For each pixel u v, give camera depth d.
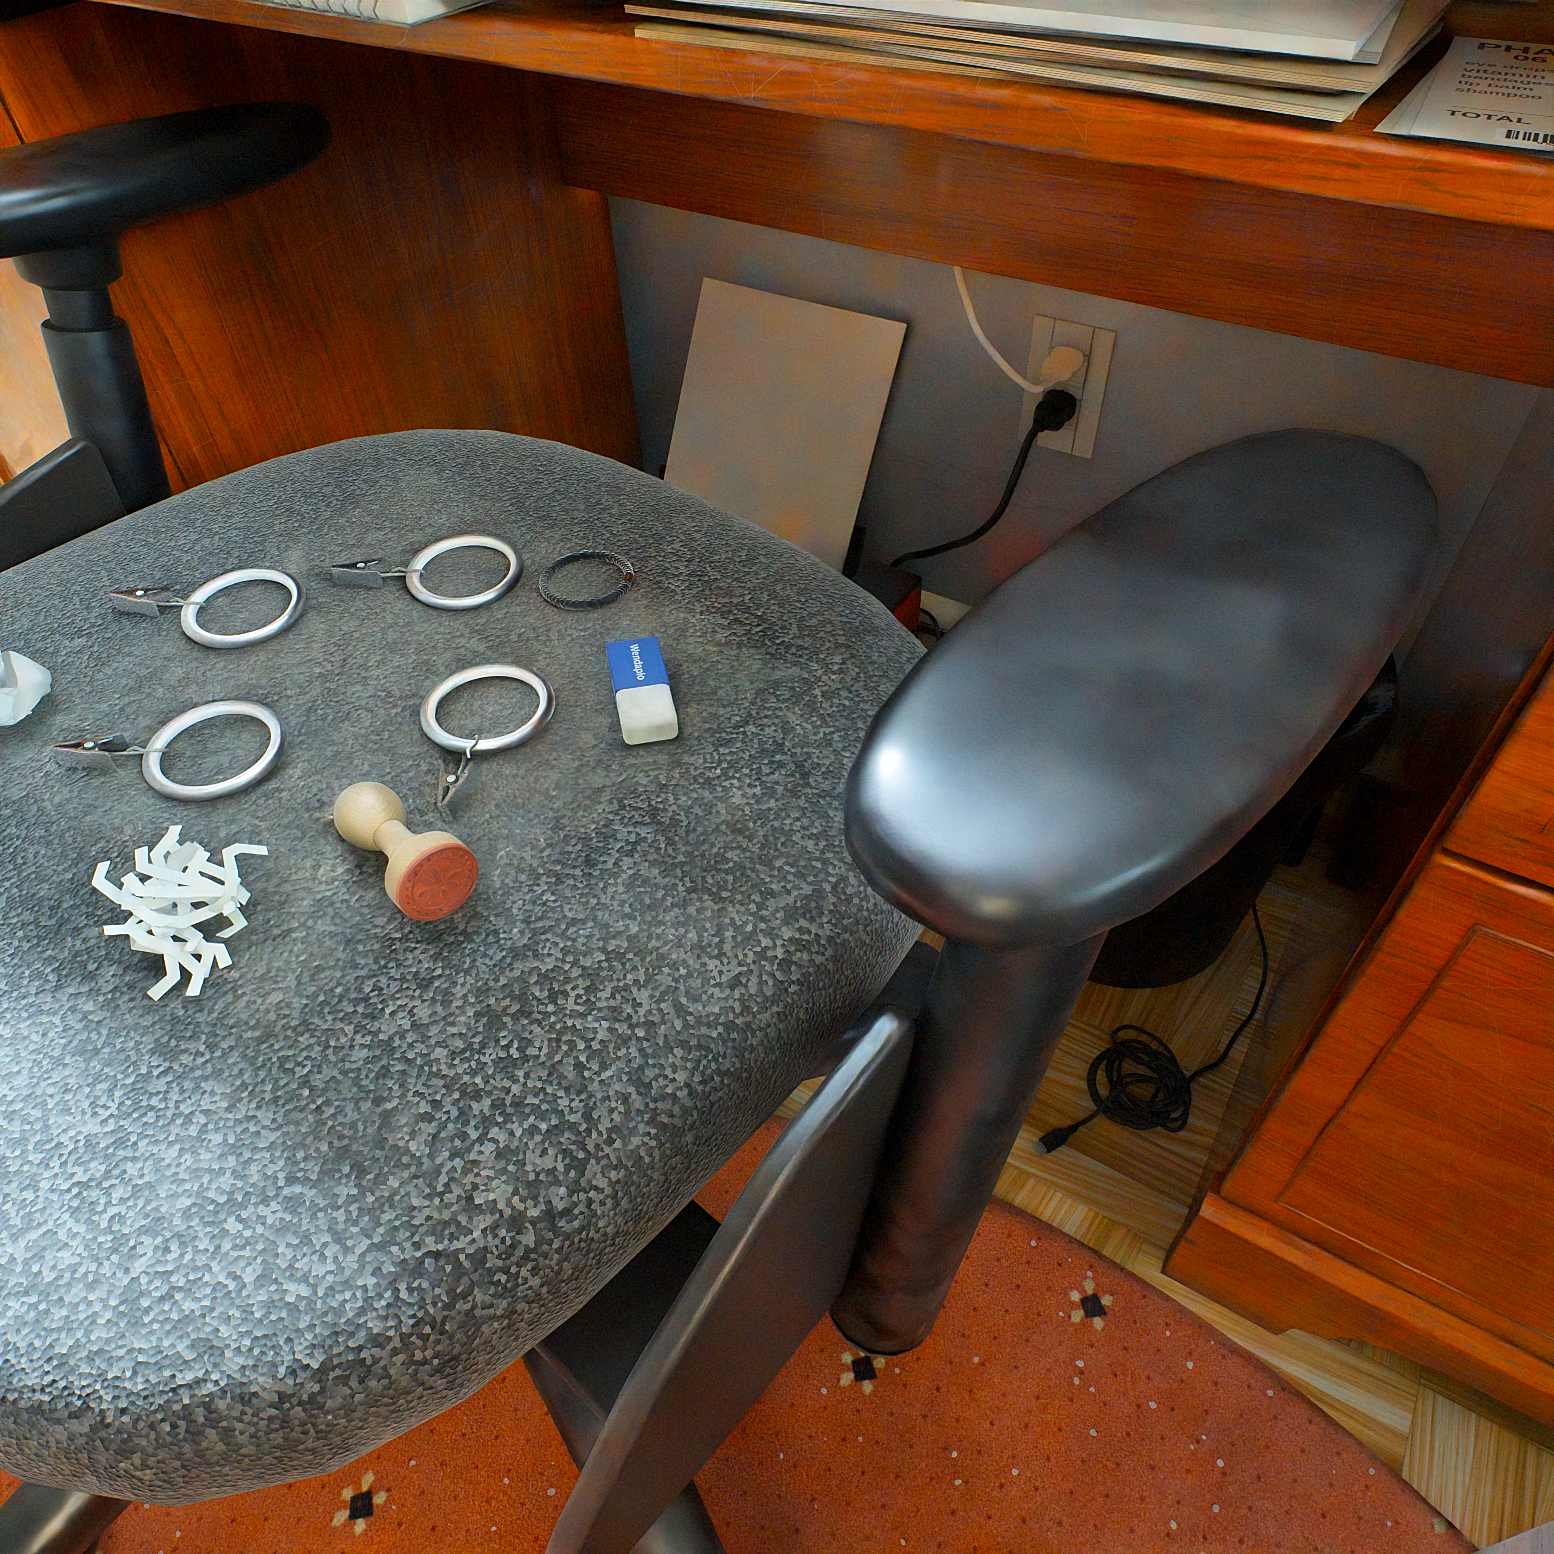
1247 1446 0.640
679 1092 0.350
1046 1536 0.613
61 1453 0.296
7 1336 0.300
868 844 0.230
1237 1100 0.722
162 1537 0.625
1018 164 0.761
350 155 0.787
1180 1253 0.682
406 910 0.371
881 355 0.987
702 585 0.518
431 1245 0.314
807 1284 0.384
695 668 0.476
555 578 0.525
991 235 0.802
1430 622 0.812
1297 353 0.830
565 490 0.580
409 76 0.804
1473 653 0.509
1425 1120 0.496
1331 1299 0.624
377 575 0.514
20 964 0.378
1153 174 0.720
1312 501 0.309
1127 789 0.230
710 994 0.367
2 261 0.677
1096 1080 0.807
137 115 0.659
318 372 0.830
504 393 1.004
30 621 0.513
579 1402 0.554
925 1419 0.654
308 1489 0.639
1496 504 0.698
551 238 0.983
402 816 0.399
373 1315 0.304
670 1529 0.529
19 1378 0.296
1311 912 0.770
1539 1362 0.568
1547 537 0.439
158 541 0.557
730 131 0.858
